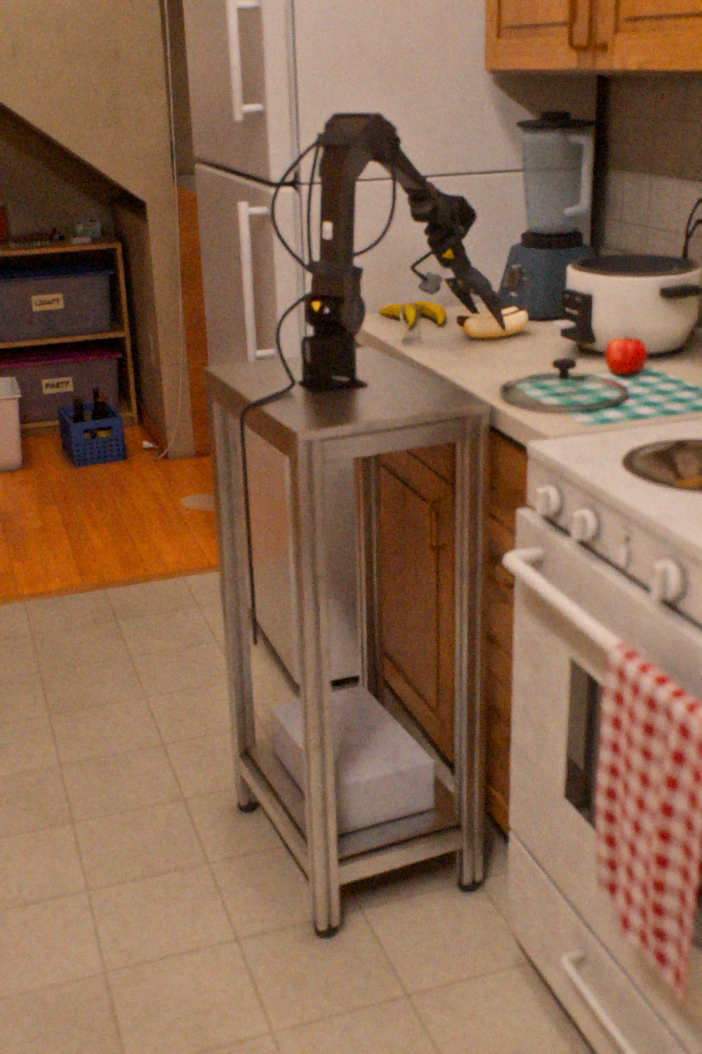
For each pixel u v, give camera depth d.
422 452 2.309
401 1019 1.920
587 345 2.170
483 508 1.939
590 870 1.682
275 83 2.384
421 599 2.437
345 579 2.812
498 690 2.121
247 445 2.994
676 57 1.841
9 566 3.697
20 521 4.058
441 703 2.407
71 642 3.201
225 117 2.732
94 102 4.118
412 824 2.154
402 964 2.036
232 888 2.234
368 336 2.425
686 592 1.380
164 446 4.624
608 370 2.080
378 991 1.978
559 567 1.640
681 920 1.351
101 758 2.664
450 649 2.318
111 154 4.193
